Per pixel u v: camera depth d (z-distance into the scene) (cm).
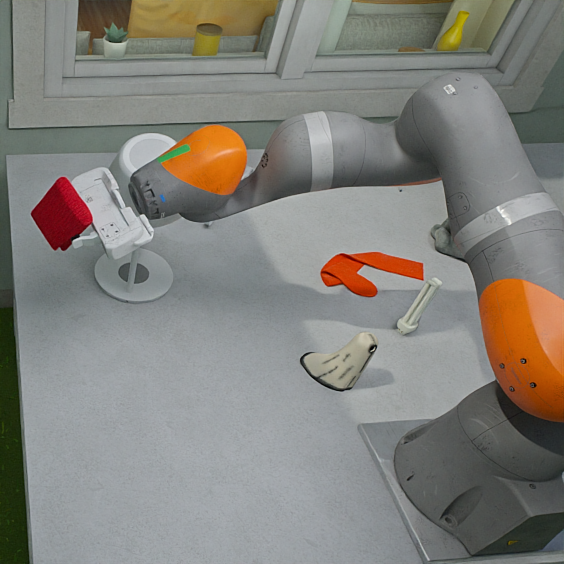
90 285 150.9
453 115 95.6
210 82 193.2
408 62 200.5
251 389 131.1
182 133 205.2
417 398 130.9
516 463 97.9
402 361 137.7
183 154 110.2
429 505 110.0
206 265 157.2
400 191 181.8
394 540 109.5
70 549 106.5
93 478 115.8
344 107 203.4
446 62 202.0
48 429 122.7
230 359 136.5
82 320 142.9
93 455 119.1
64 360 134.8
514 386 87.6
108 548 106.9
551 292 86.1
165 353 137.0
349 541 109.1
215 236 165.2
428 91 98.8
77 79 190.6
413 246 165.0
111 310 145.4
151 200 111.0
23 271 153.5
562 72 205.2
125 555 106.2
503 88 205.3
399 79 200.0
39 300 146.9
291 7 183.3
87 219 109.5
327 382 131.4
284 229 168.2
